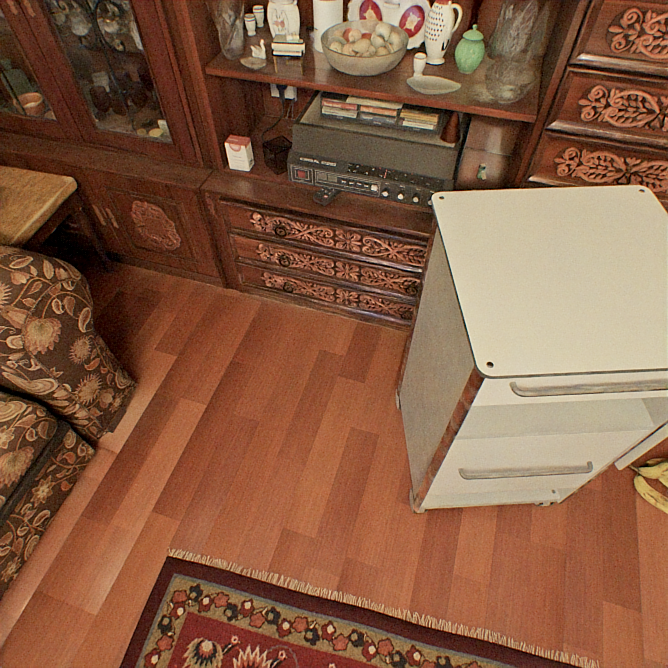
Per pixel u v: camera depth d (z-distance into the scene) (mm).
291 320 1859
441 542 1365
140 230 1809
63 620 1258
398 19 1312
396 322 1752
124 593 1296
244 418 1609
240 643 1217
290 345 1787
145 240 1863
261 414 1617
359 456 1524
